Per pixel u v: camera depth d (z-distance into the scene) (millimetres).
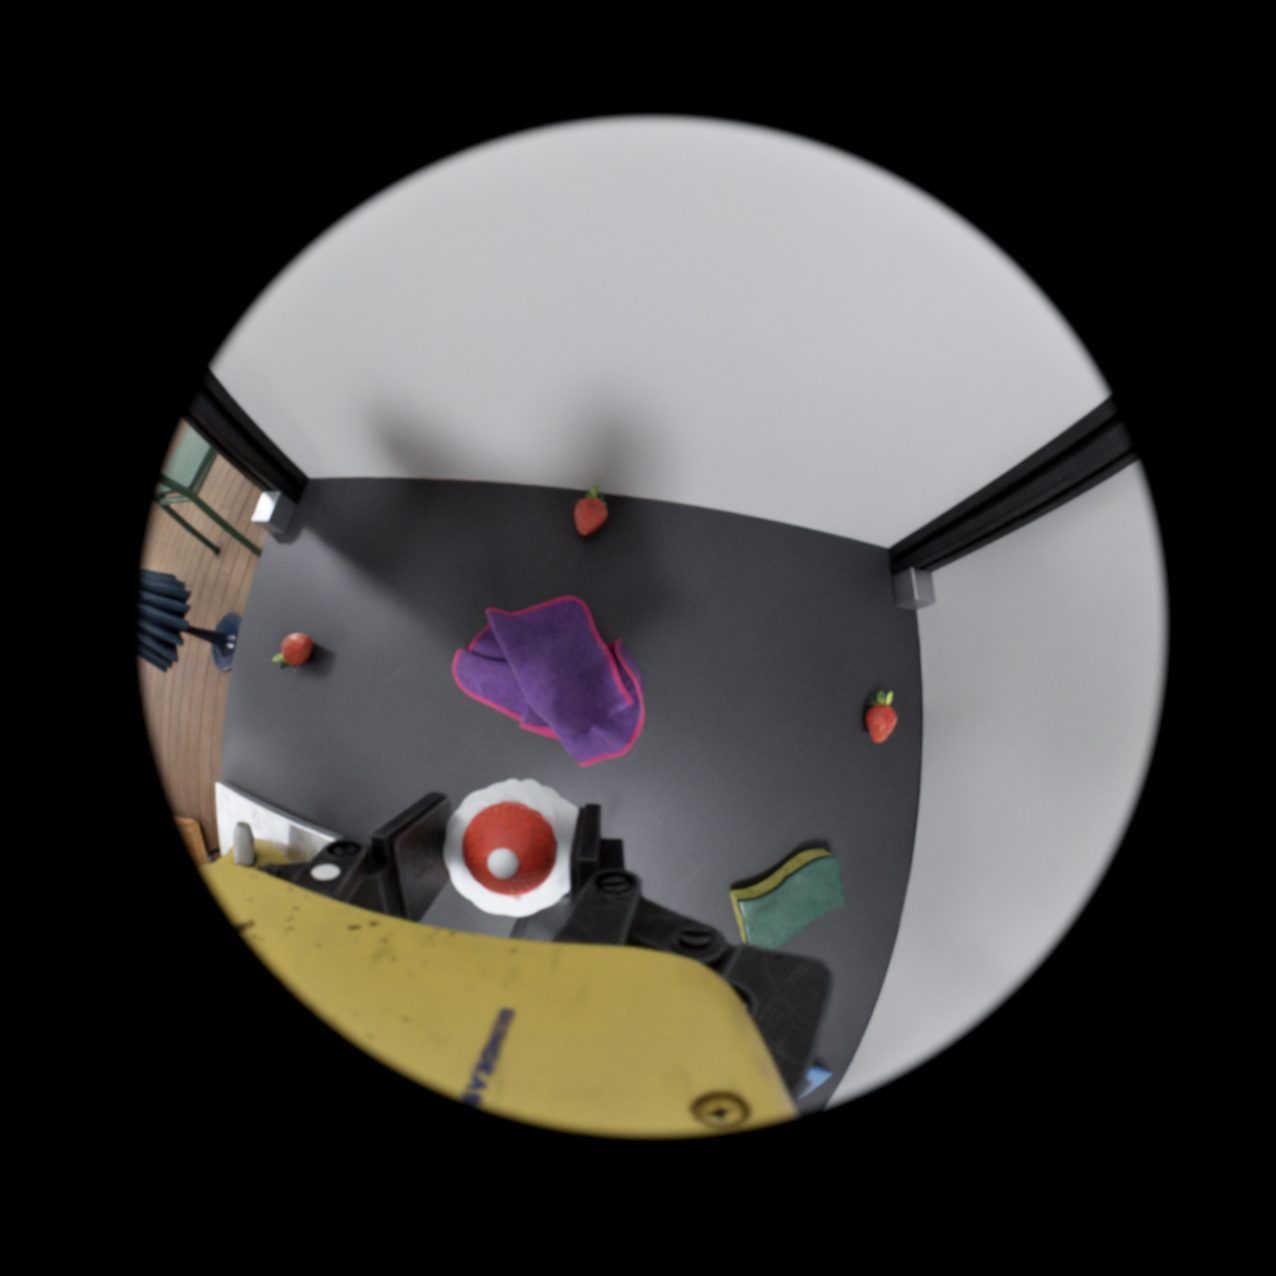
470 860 87
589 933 52
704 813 311
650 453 307
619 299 166
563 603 335
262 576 295
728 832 309
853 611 381
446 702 303
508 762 299
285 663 268
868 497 323
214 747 765
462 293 154
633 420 269
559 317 178
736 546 378
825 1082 227
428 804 94
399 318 162
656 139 71
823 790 330
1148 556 112
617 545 360
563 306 171
